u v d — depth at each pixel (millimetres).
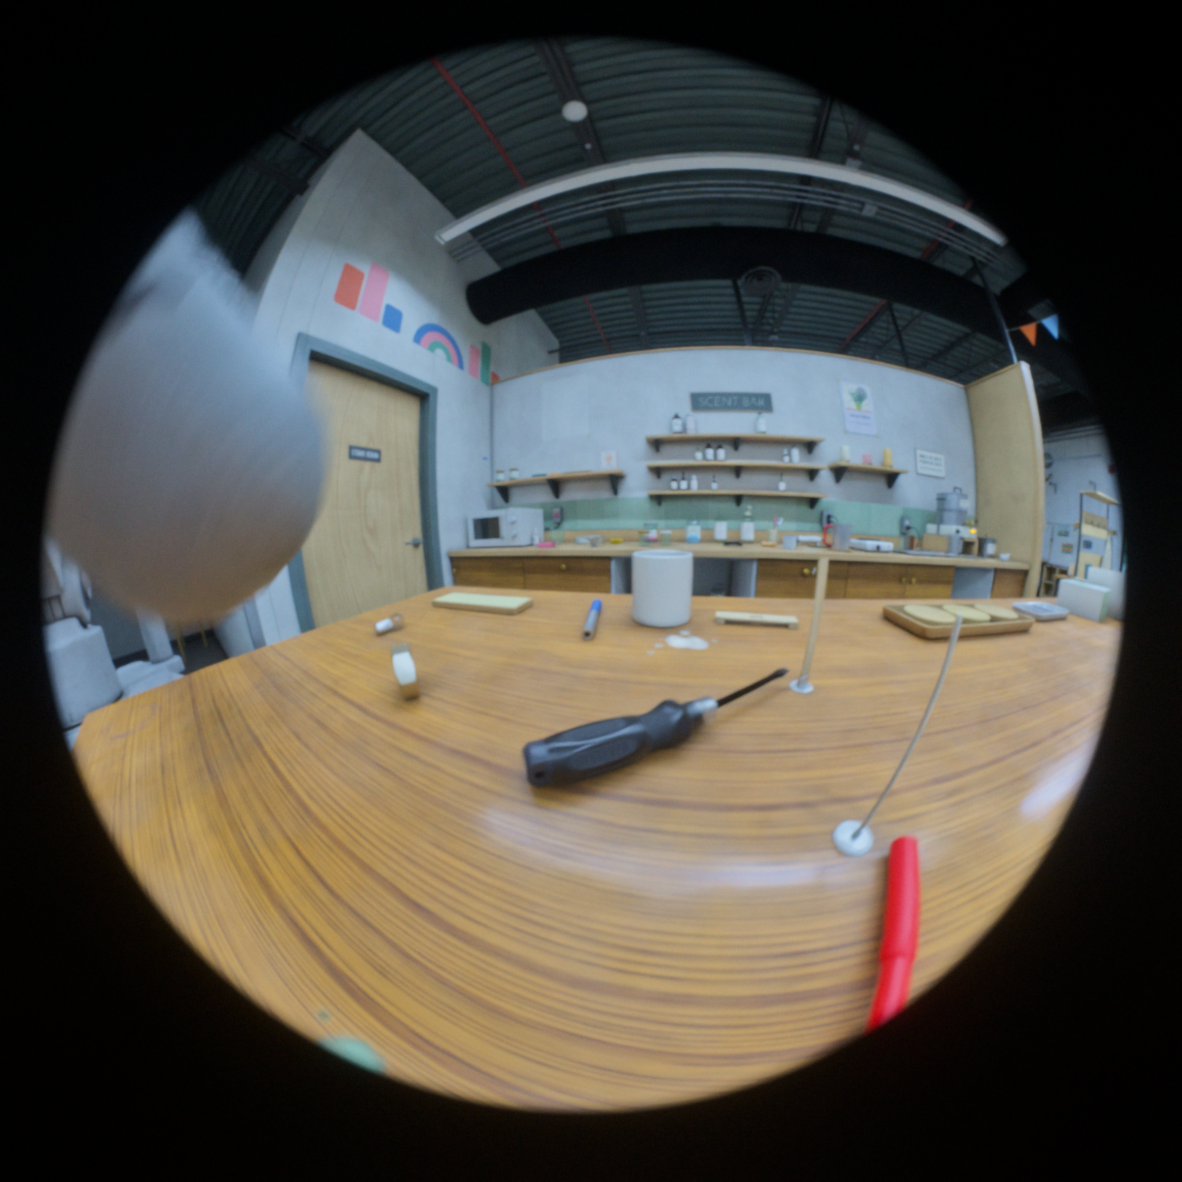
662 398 1841
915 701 127
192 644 1692
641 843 91
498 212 826
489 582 1854
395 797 107
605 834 97
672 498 1963
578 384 1999
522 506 2326
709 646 287
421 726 168
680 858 81
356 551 1285
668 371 1783
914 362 2118
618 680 235
